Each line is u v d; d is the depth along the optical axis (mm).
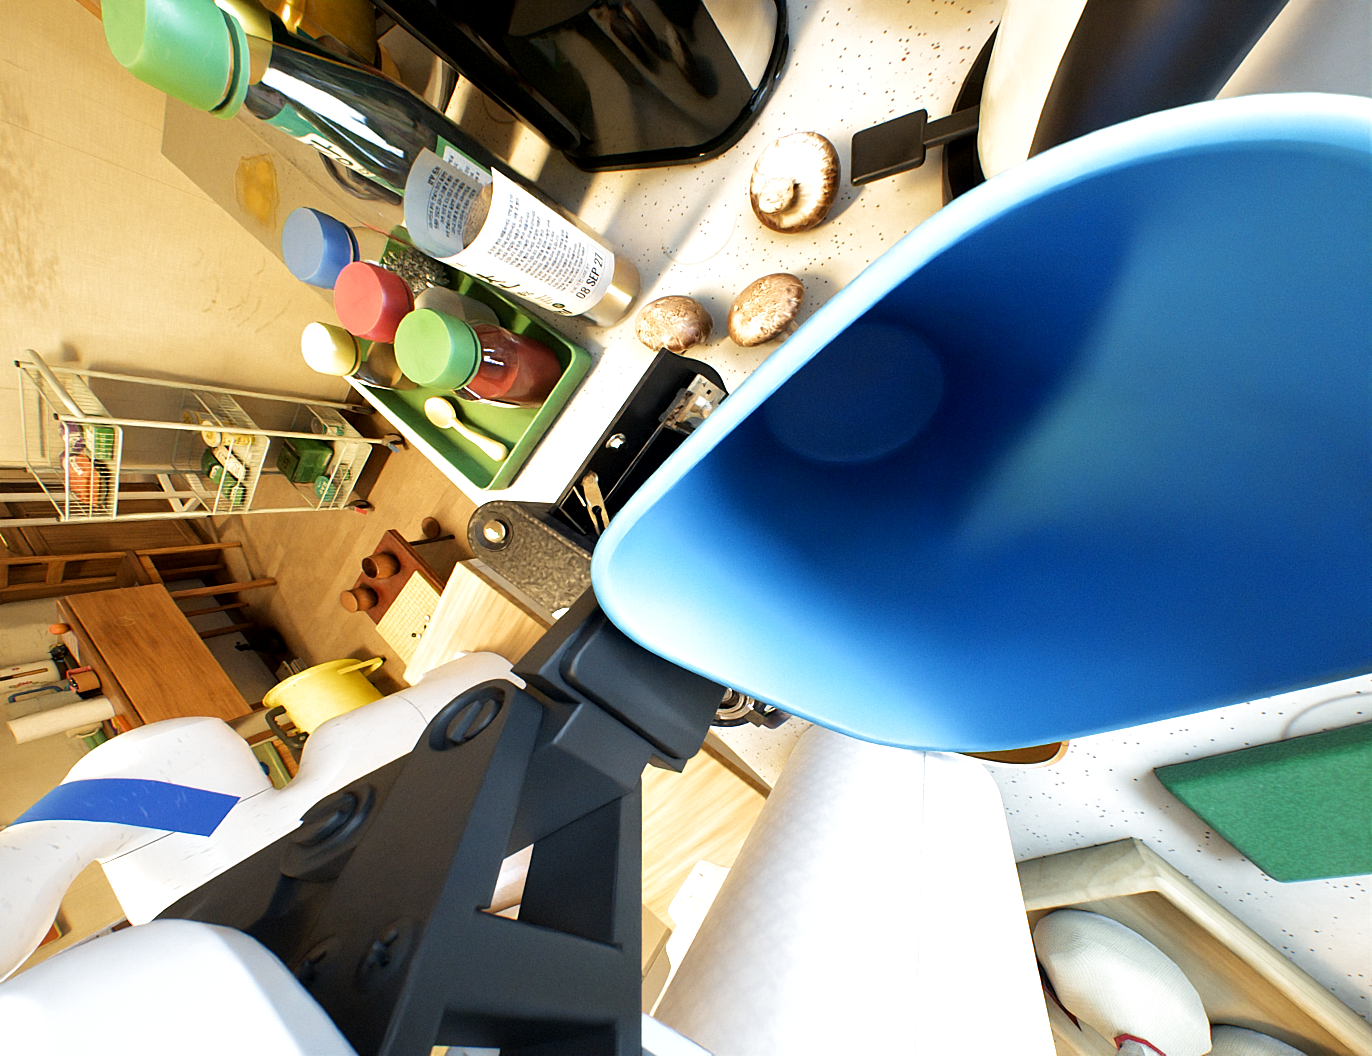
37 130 911
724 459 87
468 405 391
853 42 221
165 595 2170
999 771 261
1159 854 235
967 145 197
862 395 116
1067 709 55
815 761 253
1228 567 51
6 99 864
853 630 76
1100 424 68
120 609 2027
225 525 2753
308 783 464
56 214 1013
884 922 151
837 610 79
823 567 88
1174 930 234
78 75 886
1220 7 56
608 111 239
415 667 815
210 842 392
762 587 72
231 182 552
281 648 2721
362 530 2071
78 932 1712
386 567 1508
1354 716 193
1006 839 221
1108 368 57
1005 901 178
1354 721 193
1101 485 68
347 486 1806
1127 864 227
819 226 245
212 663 2054
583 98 233
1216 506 53
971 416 102
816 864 176
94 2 555
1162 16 58
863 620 78
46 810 350
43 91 879
